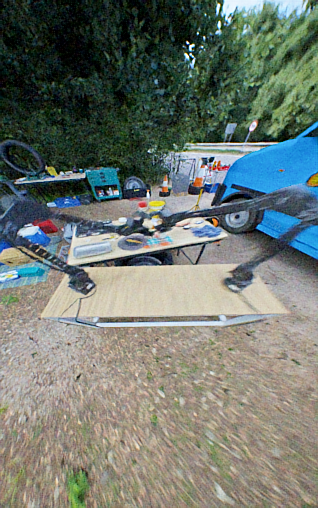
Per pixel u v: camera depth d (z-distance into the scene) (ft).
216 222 7.213
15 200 0.985
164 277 2.487
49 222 7.746
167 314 1.956
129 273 2.592
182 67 10.880
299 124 50.529
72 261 2.660
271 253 1.482
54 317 2.074
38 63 10.681
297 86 48.727
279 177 4.551
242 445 2.339
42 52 10.334
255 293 2.170
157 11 9.285
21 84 12.946
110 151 12.107
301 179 4.066
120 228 2.119
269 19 59.694
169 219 2.204
